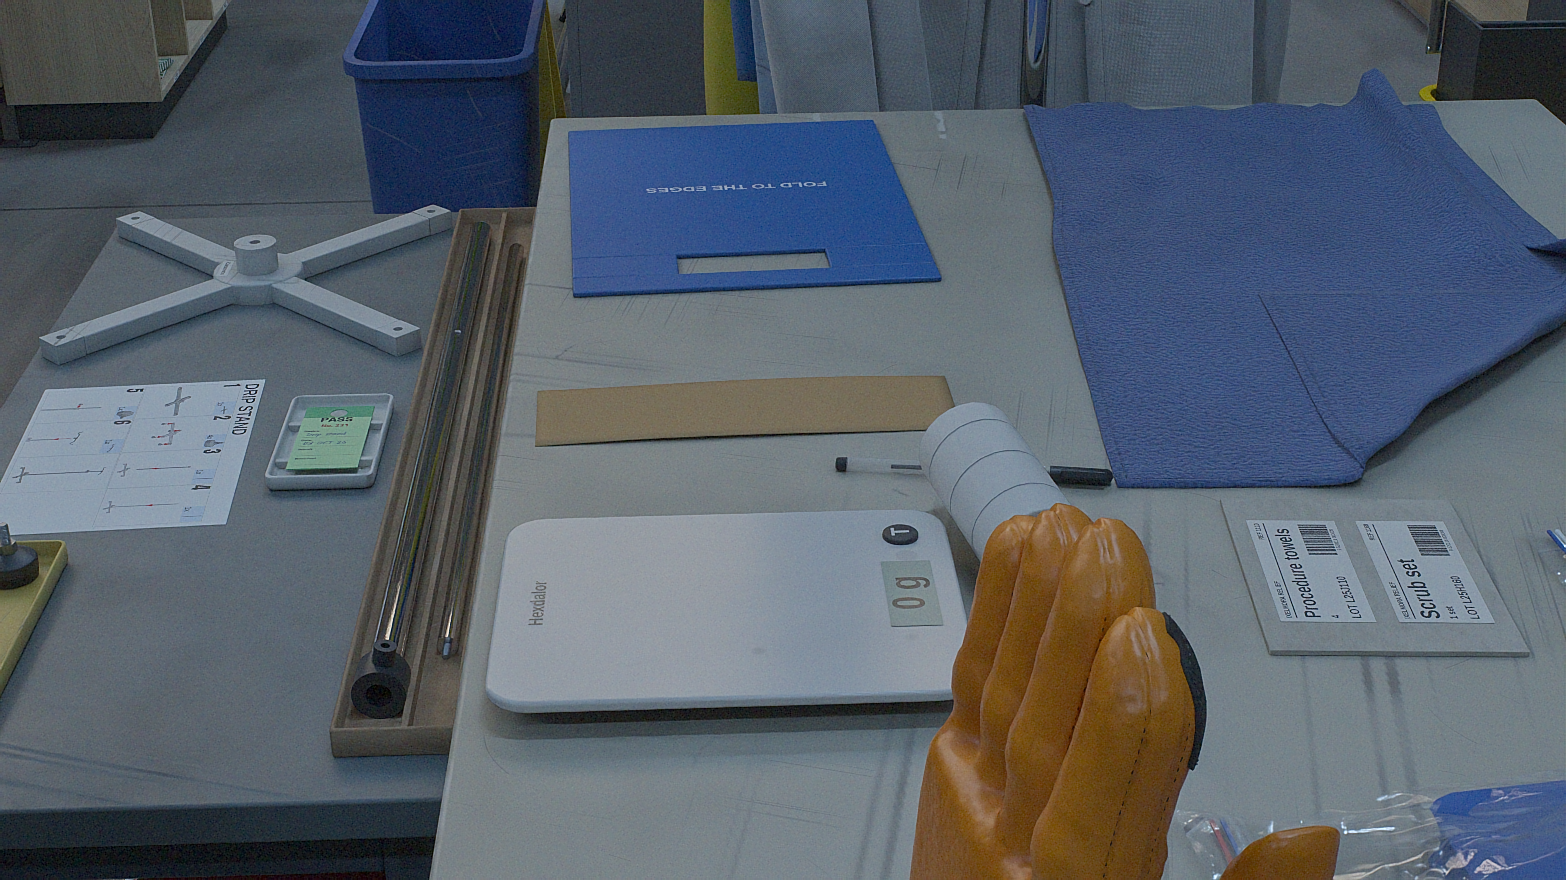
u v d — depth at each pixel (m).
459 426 1.904
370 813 1.420
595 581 1.037
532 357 1.314
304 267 2.218
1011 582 0.596
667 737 0.950
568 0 2.852
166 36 4.564
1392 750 0.936
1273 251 1.449
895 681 0.956
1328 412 1.227
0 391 3.310
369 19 3.103
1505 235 1.454
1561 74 3.266
